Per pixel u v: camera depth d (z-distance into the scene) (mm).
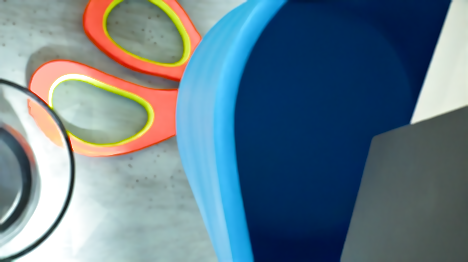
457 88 73
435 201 64
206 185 134
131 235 436
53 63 427
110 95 441
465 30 75
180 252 442
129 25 447
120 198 437
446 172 64
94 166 435
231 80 100
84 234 430
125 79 443
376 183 78
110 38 438
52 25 436
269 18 100
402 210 70
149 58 448
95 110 438
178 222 443
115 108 441
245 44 99
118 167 438
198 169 145
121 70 443
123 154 435
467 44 74
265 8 99
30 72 431
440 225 62
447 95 74
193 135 145
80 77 431
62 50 436
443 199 63
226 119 100
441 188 64
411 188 70
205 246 446
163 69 442
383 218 74
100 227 433
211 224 141
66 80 436
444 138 66
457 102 72
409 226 68
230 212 101
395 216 71
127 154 440
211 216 136
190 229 445
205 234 446
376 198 77
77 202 431
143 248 437
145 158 442
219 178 101
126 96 438
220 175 101
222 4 461
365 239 76
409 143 73
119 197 437
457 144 64
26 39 432
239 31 100
